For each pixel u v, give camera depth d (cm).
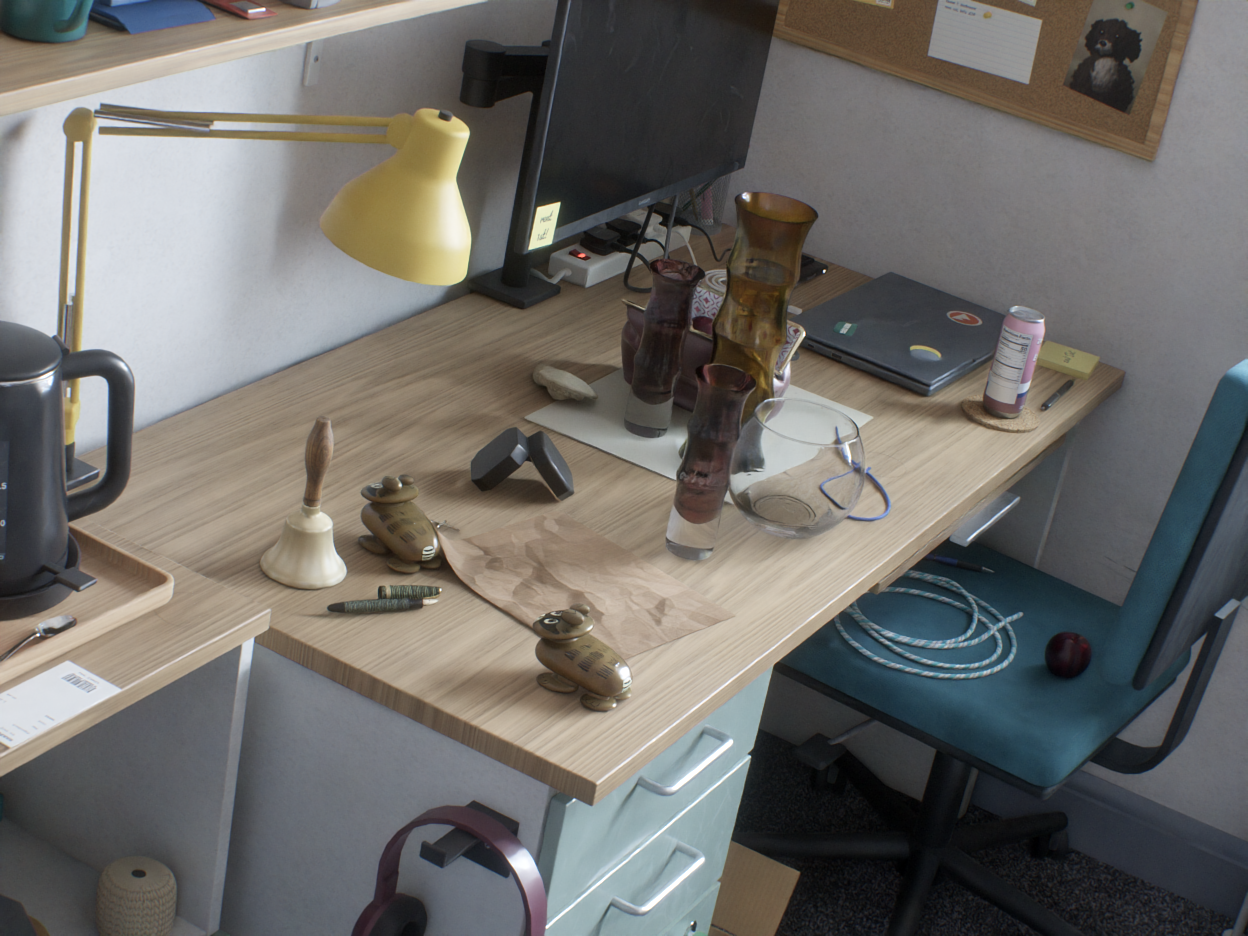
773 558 247.0
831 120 332.4
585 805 210.0
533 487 251.9
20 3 195.1
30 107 186.9
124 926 217.4
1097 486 328.3
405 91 273.8
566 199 267.1
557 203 265.4
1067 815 344.0
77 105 223.7
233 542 228.9
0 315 225.2
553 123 257.8
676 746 224.9
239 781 225.3
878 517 259.9
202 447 246.2
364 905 221.8
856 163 332.4
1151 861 339.2
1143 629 267.8
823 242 338.7
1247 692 325.7
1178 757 334.0
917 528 260.0
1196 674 284.9
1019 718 282.8
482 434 261.5
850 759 338.3
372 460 250.7
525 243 262.7
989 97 317.9
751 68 297.5
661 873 234.9
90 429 244.7
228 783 217.8
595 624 226.9
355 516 238.5
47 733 187.0
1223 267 309.9
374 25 225.7
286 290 267.5
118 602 205.7
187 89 237.8
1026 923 310.4
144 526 228.5
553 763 203.9
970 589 311.8
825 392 290.4
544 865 209.4
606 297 305.9
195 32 207.3
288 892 226.5
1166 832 336.8
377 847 218.7
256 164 253.3
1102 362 322.5
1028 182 320.3
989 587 313.3
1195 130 306.3
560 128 259.6
